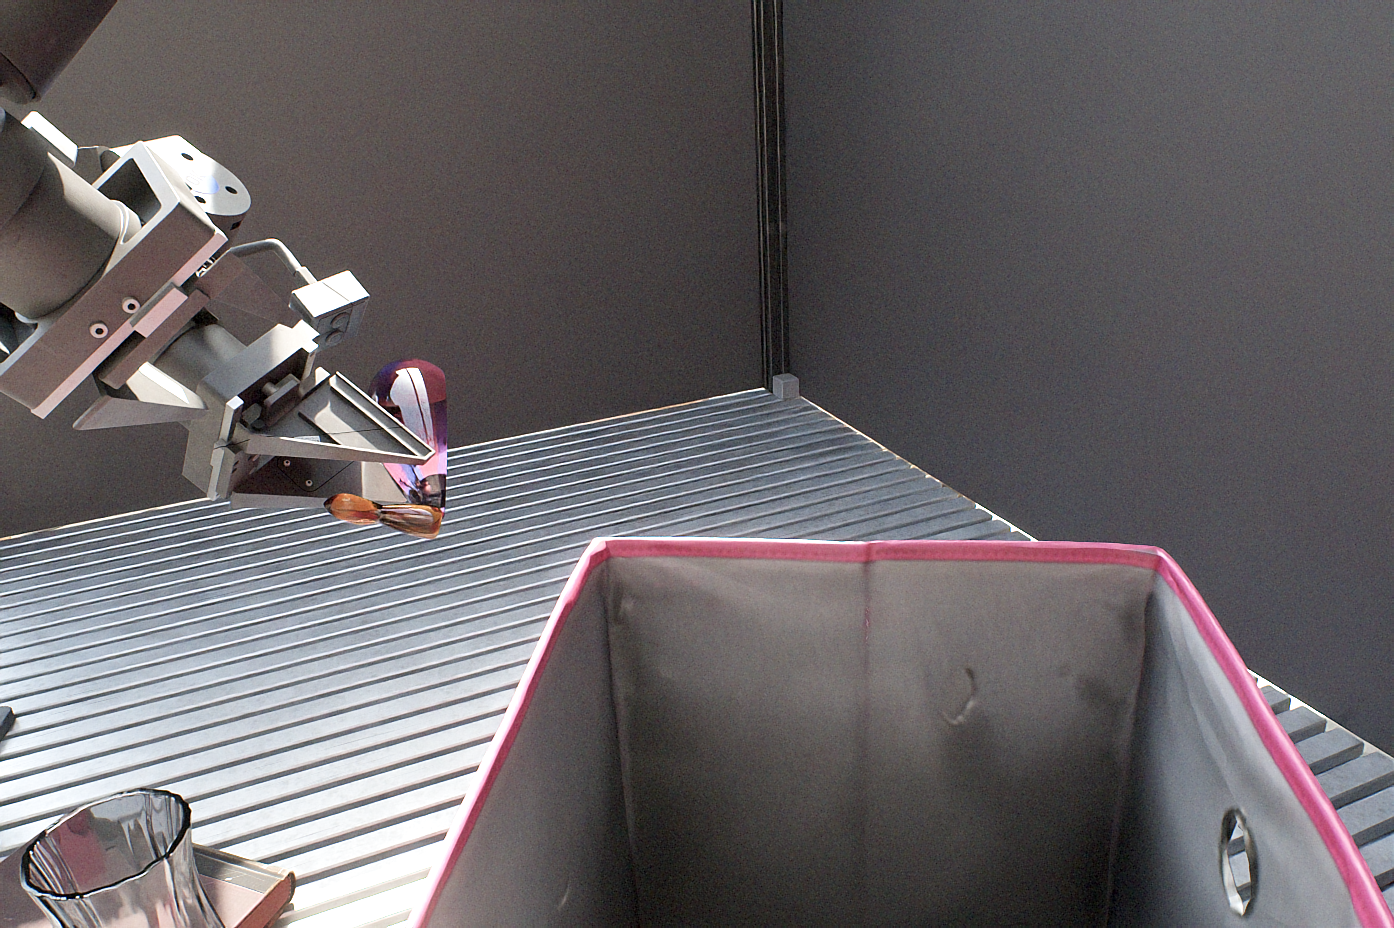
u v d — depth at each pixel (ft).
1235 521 2.835
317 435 1.985
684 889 2.034
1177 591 1.581
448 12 4.030
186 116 3.812
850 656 1.793
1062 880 1.911
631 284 4.694
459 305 4.428
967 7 3.390
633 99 4.417
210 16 3.736
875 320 4.269
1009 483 3.690
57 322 1.345
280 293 4.139
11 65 1.237
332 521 4.038
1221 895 1.389
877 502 3.975
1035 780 1.848
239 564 3.760
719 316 4.917
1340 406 2.489
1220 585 2.926
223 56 3.793
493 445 4.648
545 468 4.404
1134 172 2.908
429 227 4.273
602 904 1.798
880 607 1.752
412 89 4.073
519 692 1.389
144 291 1.383
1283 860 1.209
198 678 3.123
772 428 4.661
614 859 1.899
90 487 4.112
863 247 4.240
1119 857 1.849
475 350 4.521
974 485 3.881
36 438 3.979
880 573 1.729
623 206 4.558
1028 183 3.298
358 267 4.219
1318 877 1.131
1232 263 2.680
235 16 3.765
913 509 3.879
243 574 3.691
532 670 1.436
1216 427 2.829
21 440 3.962
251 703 2.995
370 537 3.899
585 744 1.715
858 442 4.480
